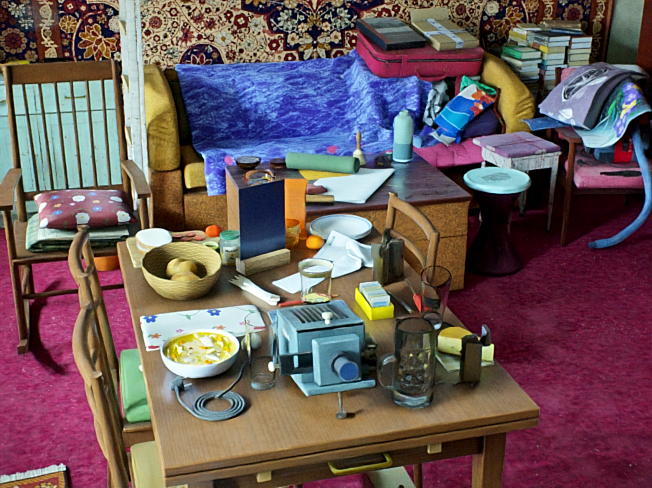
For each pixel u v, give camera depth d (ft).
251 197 8.567
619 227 16.750
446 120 16.646
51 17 16.747
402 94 17.015
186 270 8.501
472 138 16.787
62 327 13.198
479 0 18.792
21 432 10.797
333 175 14.416
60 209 12.382
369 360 7.255
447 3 18.595
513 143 16.072
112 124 16.414
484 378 7.005
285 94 16.797
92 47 17.117
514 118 16.704
